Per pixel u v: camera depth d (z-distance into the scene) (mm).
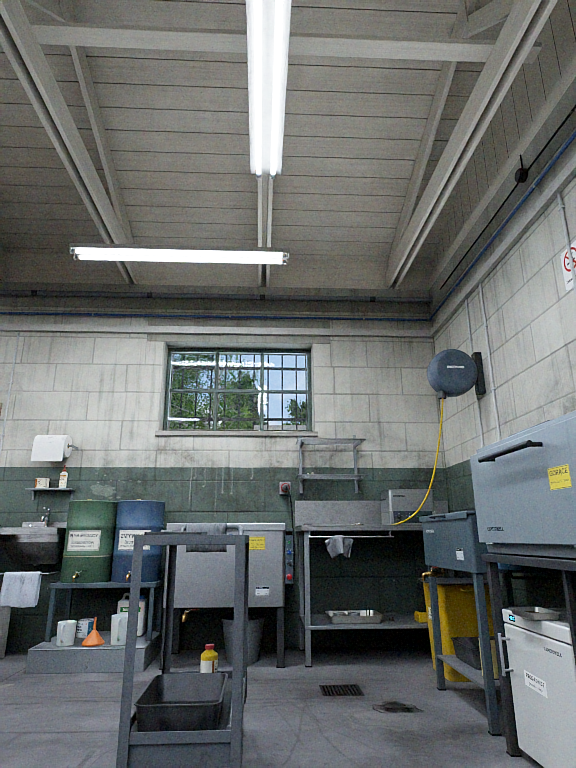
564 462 1595
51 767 1873
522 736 1913
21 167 3976
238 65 3386
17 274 4624
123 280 4657
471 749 2015
